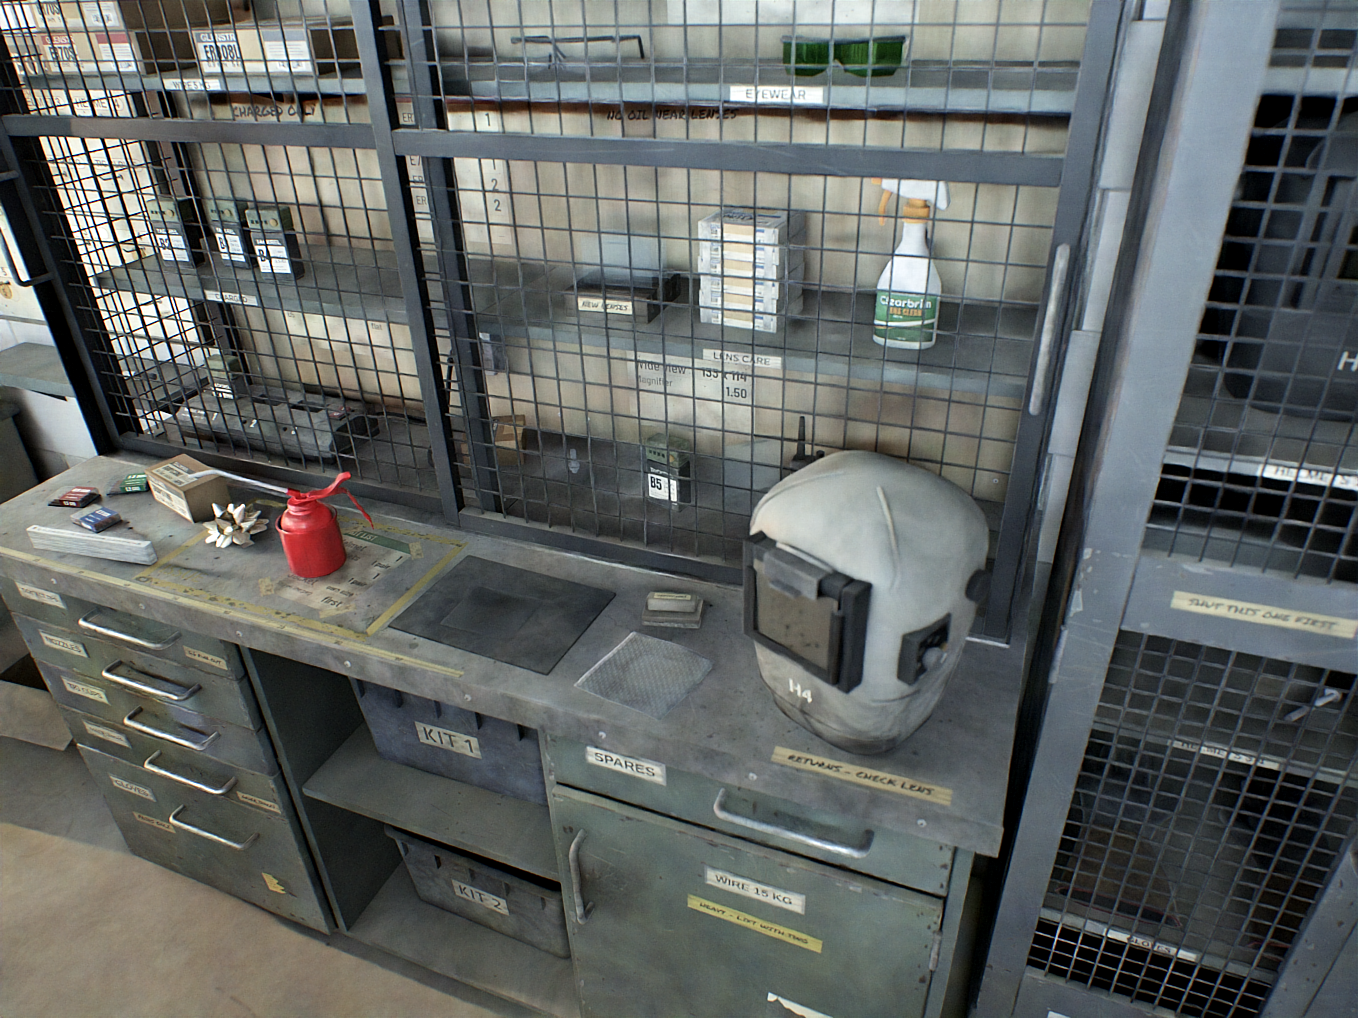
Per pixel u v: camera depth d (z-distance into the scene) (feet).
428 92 3.837
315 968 6.070
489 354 5.645
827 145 3.287
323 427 5.601
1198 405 3.426
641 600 4.370
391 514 5.076
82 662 5.327
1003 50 3.978
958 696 3.750
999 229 4.340
